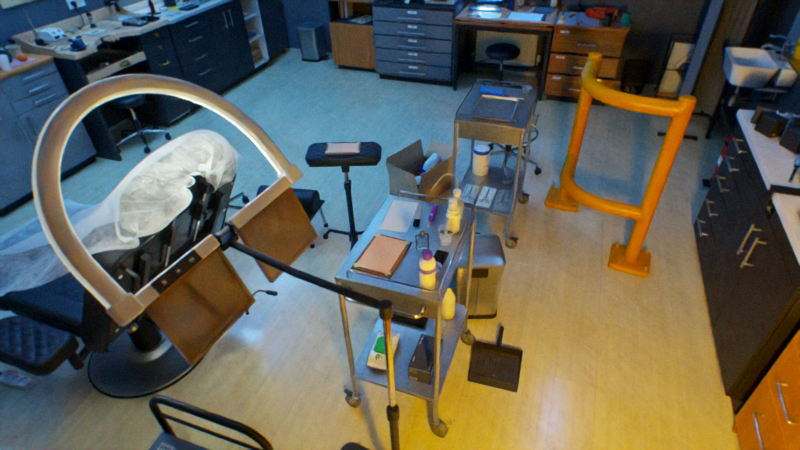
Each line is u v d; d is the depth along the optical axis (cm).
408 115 472.1
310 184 377.1
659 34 482.9
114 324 177.8
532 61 530.5
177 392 232.8
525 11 481.3
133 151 425.7
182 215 173.4
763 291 197.5
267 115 478.9
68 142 382.5
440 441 210.8
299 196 303.7
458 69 515.8
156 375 238.0
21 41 363.7
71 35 392.5
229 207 334.6
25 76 343.5
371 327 262.2
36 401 230.5
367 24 532.6
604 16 431.9
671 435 210.7
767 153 224.4
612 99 248.4
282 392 231.6
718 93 402.2
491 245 250.1
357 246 185.2
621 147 413.1
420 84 534.3
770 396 182.3
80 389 235.3
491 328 259.9
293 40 624.7
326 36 605.7
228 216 345.8
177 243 186.0
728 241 245.4
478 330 259.0
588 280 287.2
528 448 207.5
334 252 312.2
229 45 511.4
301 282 290.9
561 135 432.7
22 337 186.0
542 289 282.1
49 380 239.7
